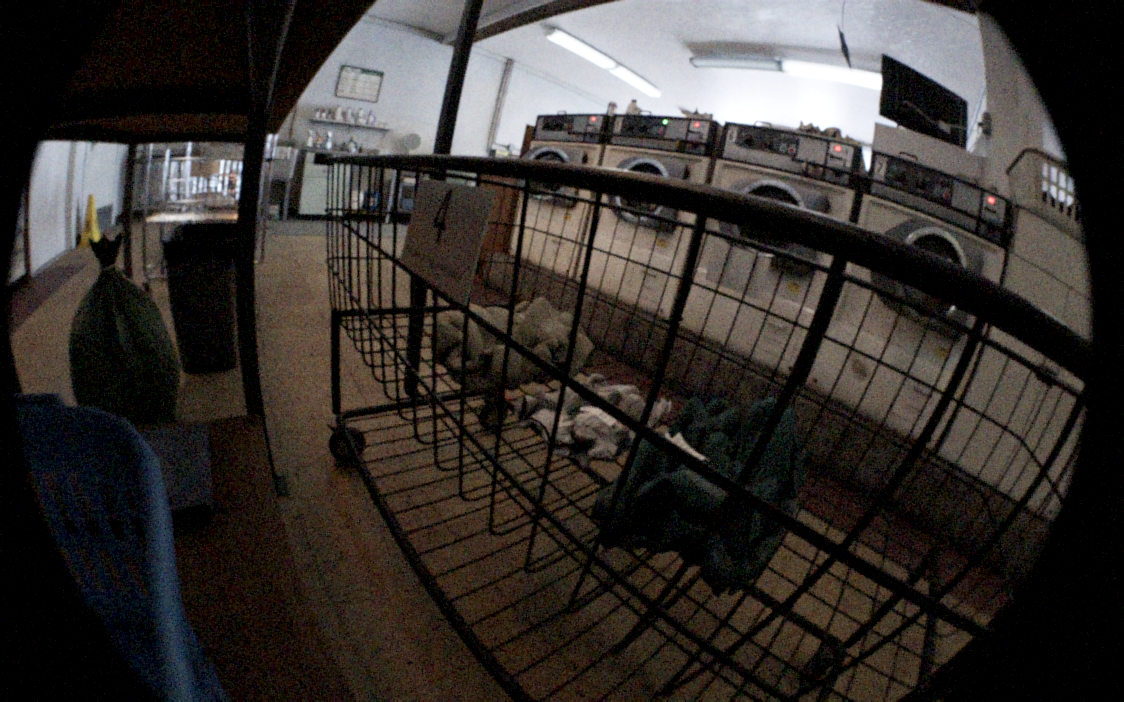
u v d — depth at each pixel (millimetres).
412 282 350
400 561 658
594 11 3401
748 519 271
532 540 262
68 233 1425
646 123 1886
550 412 498
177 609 98
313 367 1253
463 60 766
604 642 569
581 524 877
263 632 270
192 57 236
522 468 1042
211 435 525
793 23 2357
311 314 1672
